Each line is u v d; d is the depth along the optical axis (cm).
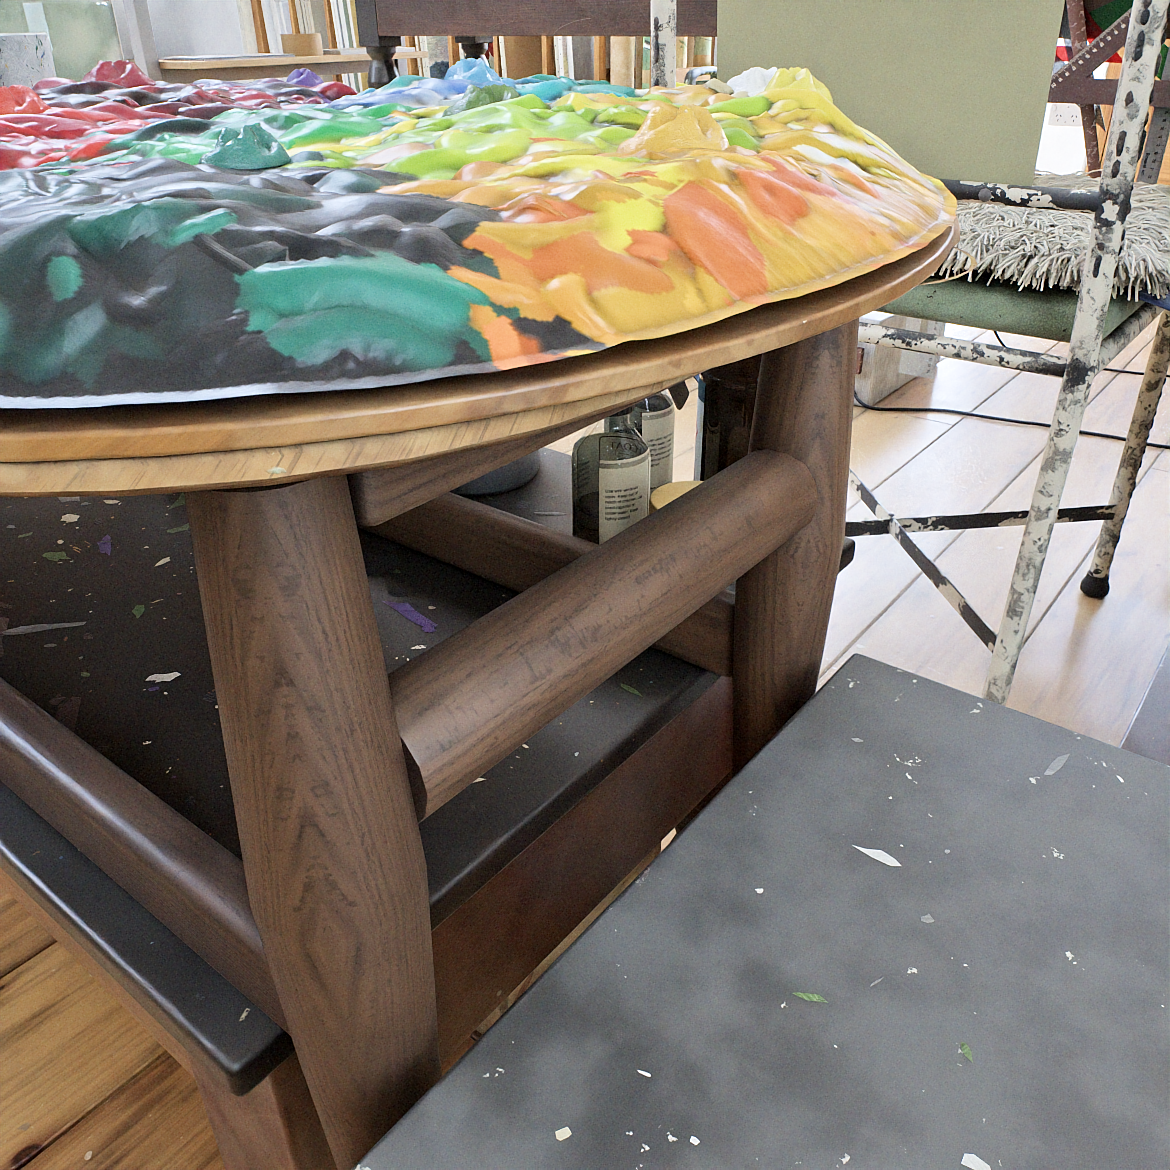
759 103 31.4
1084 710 99.2
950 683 103.5
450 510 55.6
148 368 15.9
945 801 35.5
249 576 19.6
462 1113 25.5
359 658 21.6
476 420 17.2
